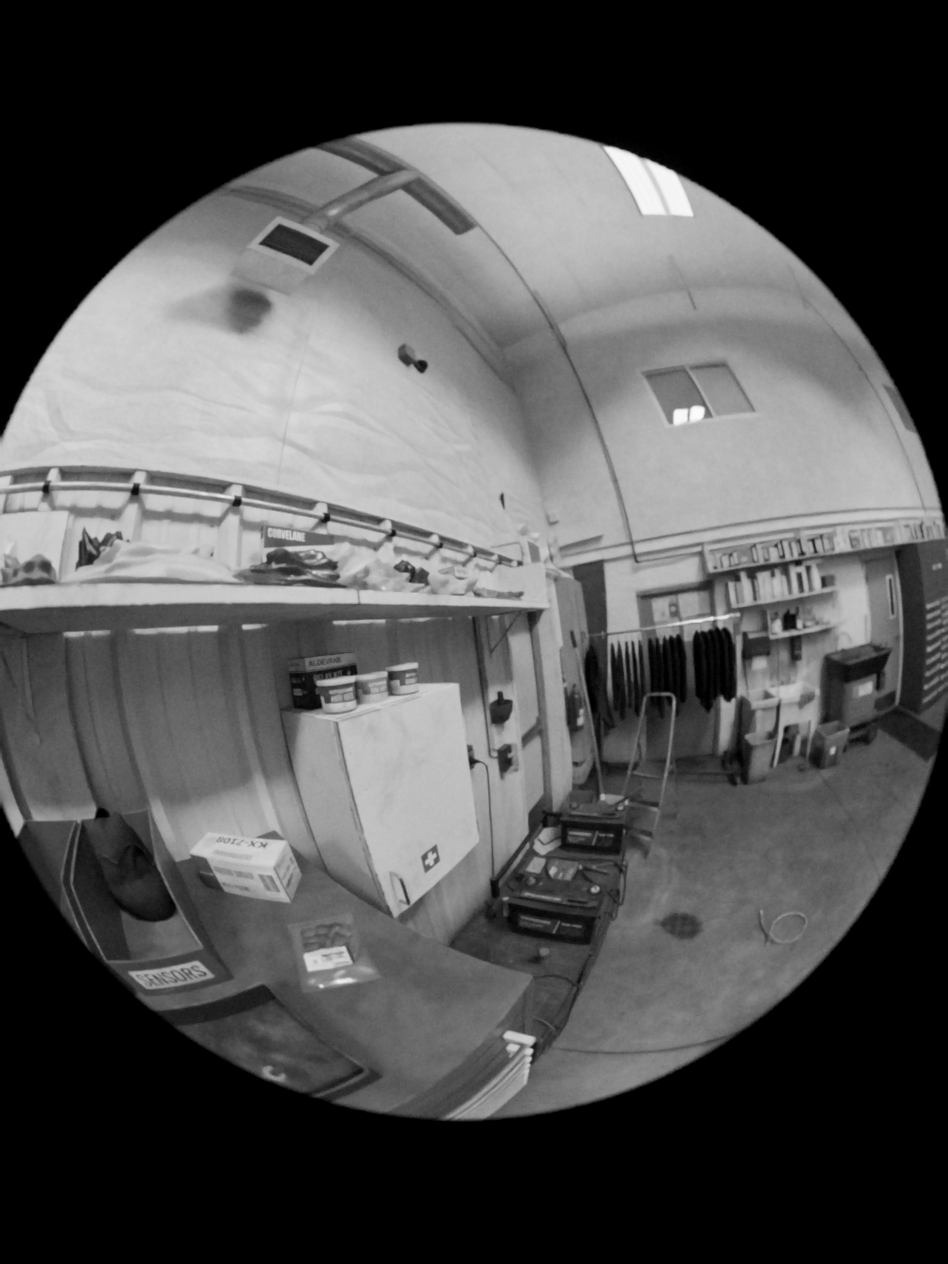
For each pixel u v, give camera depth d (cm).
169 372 48.3
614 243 152.4
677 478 295.8
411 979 21.4
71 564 26.8
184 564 35.8
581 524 372.6
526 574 179.6
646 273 195.5
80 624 24.5
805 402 144.5
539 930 72.2
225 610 44.8
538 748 272.9
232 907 28.3
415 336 185.0
